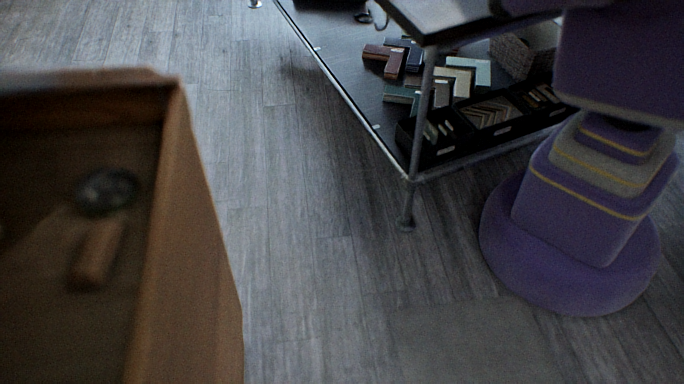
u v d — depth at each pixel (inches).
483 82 82.95
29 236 32.70
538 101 78.83
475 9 55.47
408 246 76.34
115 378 26.73
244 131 93.37
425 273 73.19
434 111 76.22
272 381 62.78
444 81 84.04
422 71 88.63
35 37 112.05
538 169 62.49
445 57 91.44
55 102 37.72
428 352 64.89
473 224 79.26
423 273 73.19
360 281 72.20
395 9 56.16
